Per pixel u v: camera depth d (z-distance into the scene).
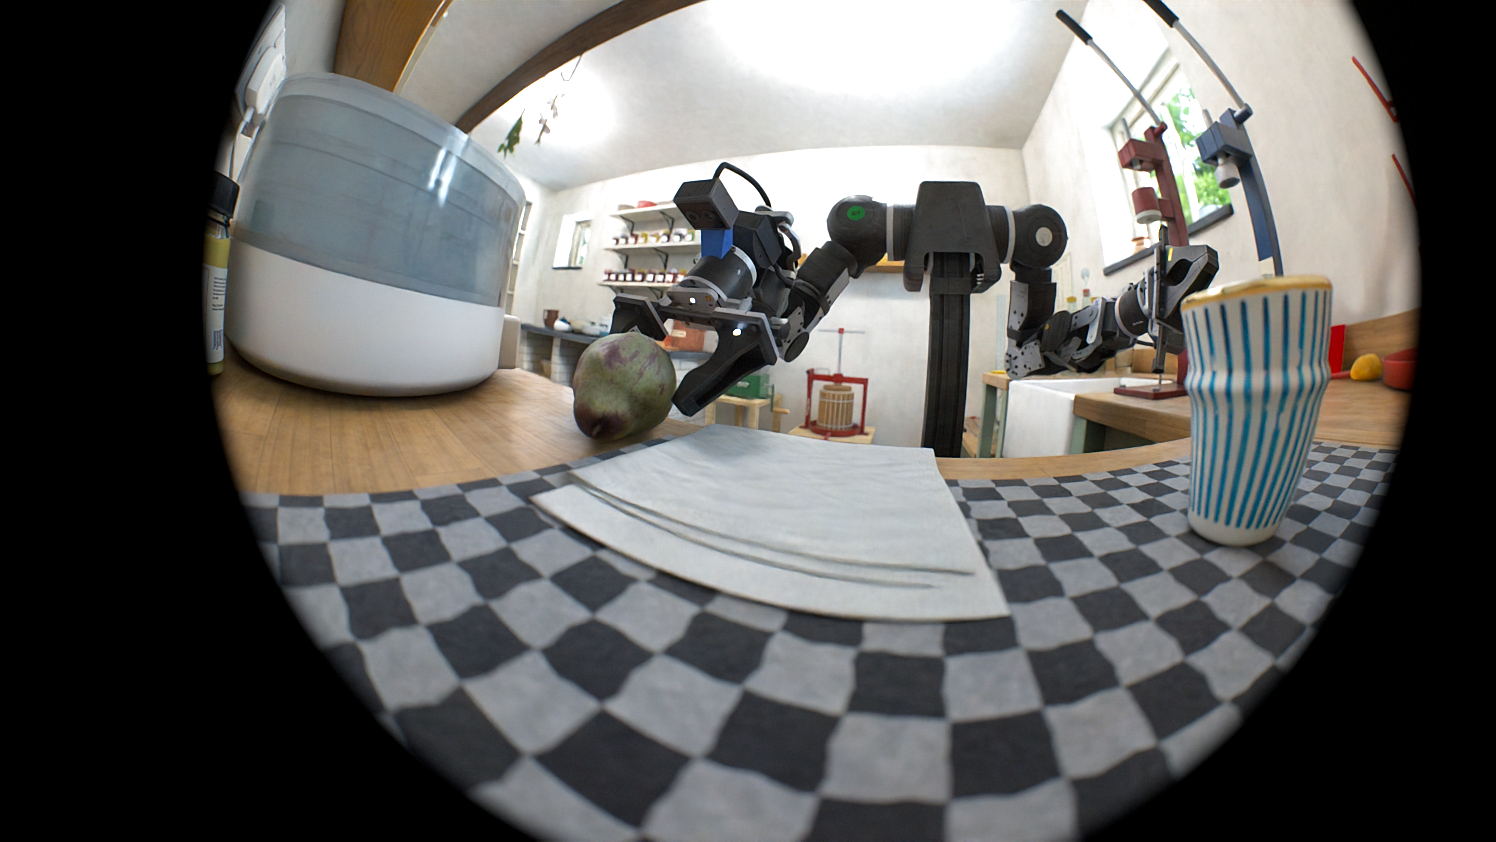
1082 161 1.344
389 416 0.085
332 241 0.217
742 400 1.968
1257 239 0.204
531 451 0.133
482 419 0.147
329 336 0.054
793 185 2.656
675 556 0.080
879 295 2.343
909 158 2.458
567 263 3.495
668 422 0.259
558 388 0.295
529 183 3.059
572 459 0.142
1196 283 0.187
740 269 0.304
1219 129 0.210
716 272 0.287
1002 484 0.151
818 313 0.550
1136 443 0.456
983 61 1.503
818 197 2.584
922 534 0.101
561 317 3.116
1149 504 0.087
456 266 2.101
